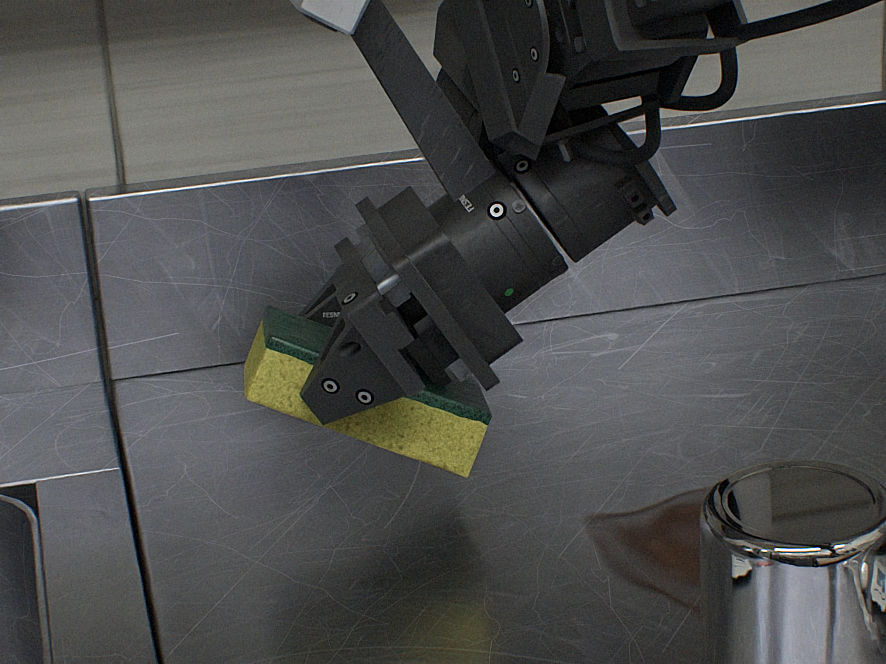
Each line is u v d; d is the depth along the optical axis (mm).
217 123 1090
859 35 1145
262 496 996
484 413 924
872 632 762
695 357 1106
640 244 1150
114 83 1071
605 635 874
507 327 915
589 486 988
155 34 1065
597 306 1159
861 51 1149
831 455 1002
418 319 944
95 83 1069
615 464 1006
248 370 944
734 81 871
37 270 1090
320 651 875
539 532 952
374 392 895
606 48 824
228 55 1077
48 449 1051
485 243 918
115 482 1016
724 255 1163
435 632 883
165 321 1111
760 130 1138
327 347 903
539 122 881
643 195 927
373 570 931
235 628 894
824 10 787
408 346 934
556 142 909
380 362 885
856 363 1089
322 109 1099
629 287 1159
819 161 1153
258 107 1091
